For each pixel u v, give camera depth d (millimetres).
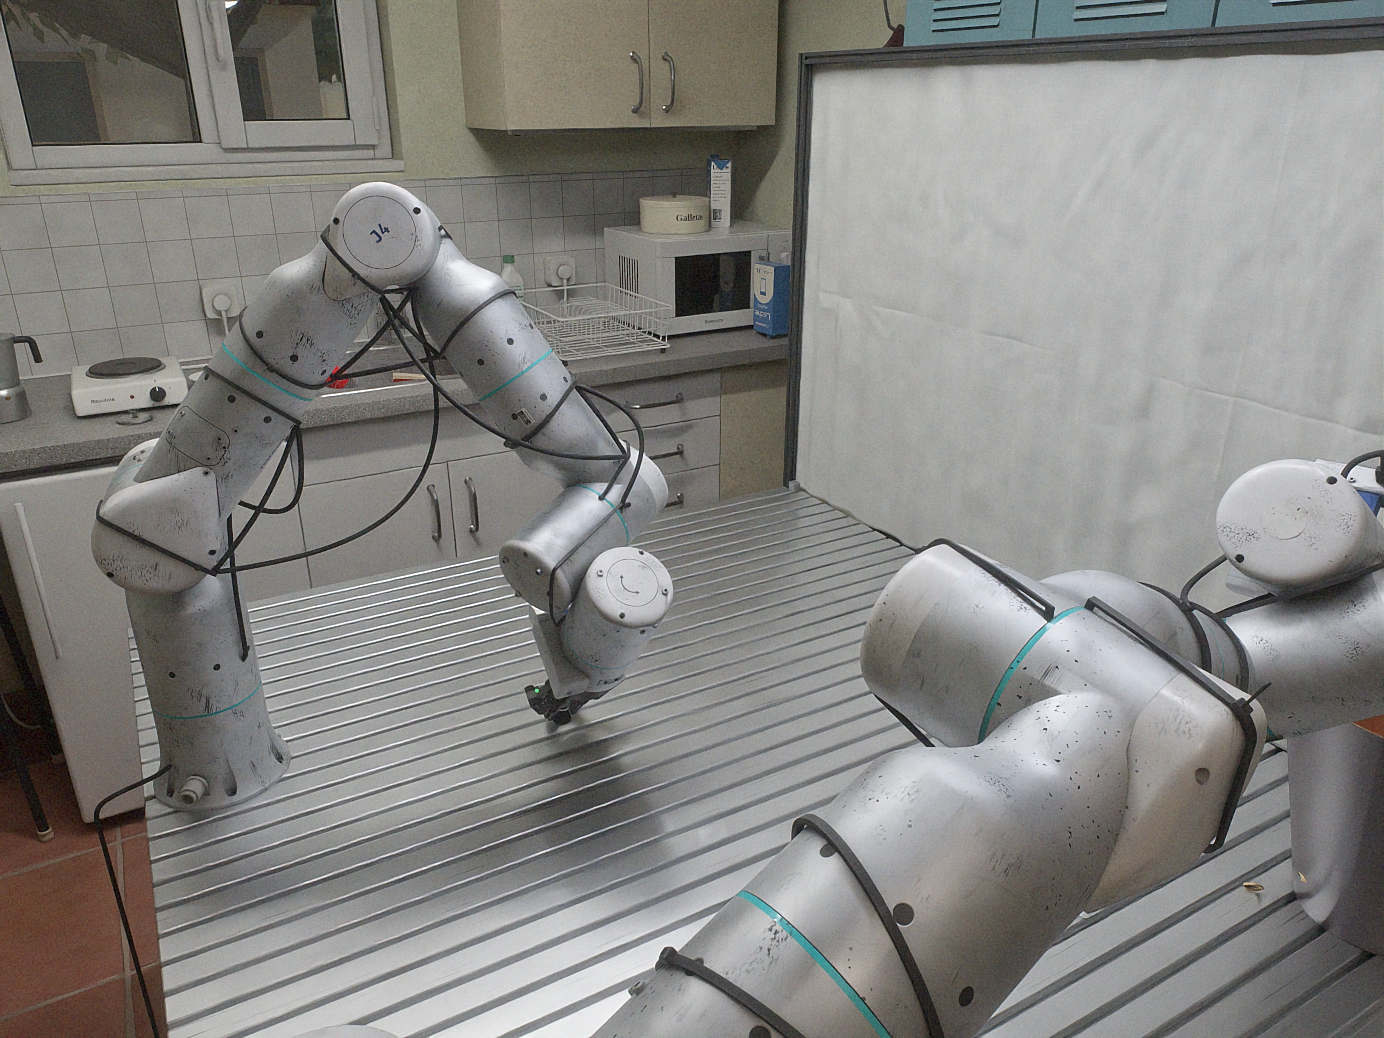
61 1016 1817
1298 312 1195
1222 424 1309
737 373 2752
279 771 1262
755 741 1332
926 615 516
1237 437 1298
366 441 2304
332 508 2316
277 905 1063
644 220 2844
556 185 2916
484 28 2490
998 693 481
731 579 1779
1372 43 1074
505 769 1279
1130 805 430
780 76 2903
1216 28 1191
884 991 373
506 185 2844
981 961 387
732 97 2758
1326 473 739
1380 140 1084
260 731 1241
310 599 1712
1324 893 1011
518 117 2490
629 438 2649
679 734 1349
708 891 1081
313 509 2295
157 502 1014
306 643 1574
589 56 2527
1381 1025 923
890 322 1834
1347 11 1156
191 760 1195
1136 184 1350
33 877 2142
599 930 1030
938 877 392
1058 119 1438
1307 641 735
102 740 2191
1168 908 1057
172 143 2518
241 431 1029
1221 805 461
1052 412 1545
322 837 1161
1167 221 1320
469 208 2814
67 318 2425
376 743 1330
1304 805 1002
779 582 1768
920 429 1817
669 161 3075
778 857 430
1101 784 430
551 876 1102
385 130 2727
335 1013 938
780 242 2866
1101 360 1449
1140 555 1461
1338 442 1184
